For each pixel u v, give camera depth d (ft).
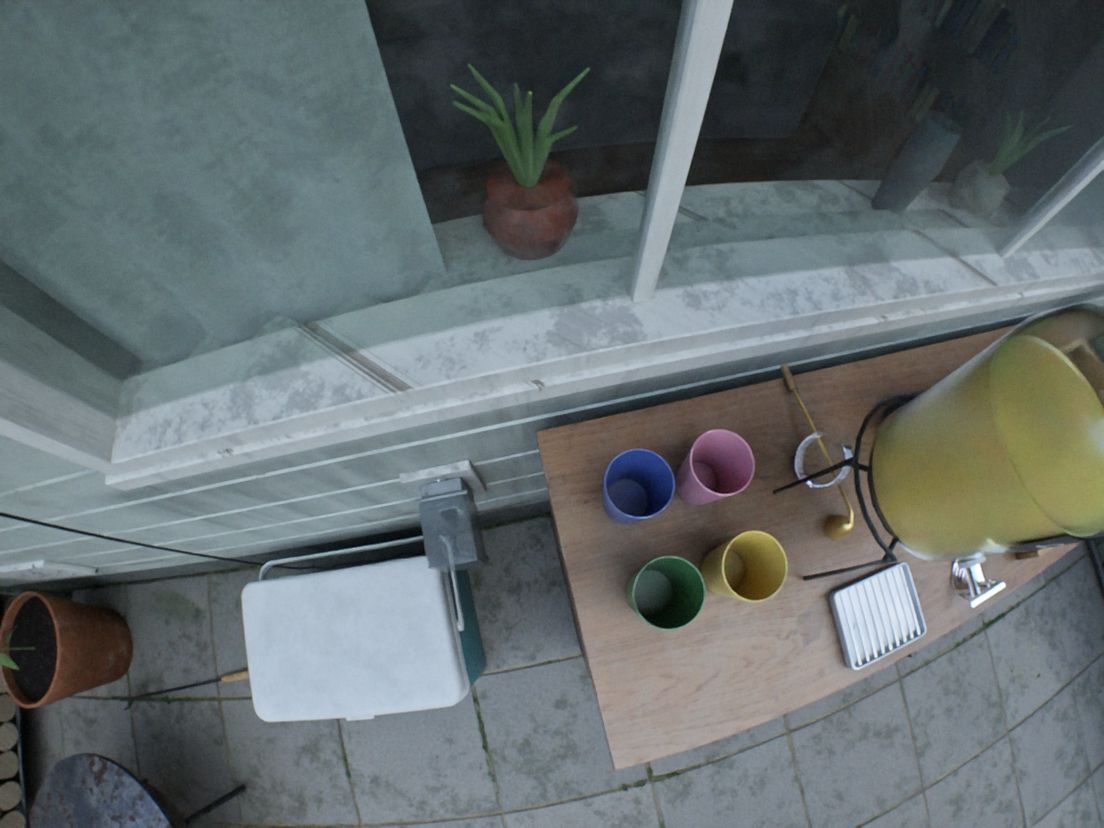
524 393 1.699
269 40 0.763
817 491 1.806
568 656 4.066
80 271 1.127
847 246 1.795
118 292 1.303
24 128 0.646
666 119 0.970
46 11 0.505
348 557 4.396
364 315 1.649
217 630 4.034
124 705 3.595
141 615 4.028
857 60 5.555
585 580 1.693
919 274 1.750
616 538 1.753
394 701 2.765
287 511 2.596
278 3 0.698
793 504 1.788
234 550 3.386
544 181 1.687
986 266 1.799
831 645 1.559
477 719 3.815
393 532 3.914
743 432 1.913
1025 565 1.616
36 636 2.884
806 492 1.806
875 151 6.036
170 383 1.554
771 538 1.427
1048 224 2.124
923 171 1.762
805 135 7.019
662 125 1.002
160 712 3.616
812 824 3.261
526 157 1.510
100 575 3.583
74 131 0.755
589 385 1.764
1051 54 2.897
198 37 0.739
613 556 1.726
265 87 0.898
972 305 1.863
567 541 1.750
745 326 1.636
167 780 3.315
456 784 3.554
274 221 1.308
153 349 1.576
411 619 2.993
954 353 2.077
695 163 6.540
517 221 1.661
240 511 2.402
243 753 3.539
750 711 1.479
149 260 1.187
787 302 1.665
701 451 1.745
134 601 4.084
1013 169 4.375
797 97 5.916
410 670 2.854
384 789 3.504
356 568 3.130
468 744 3.715
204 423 1.486
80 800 2.136
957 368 2.040
